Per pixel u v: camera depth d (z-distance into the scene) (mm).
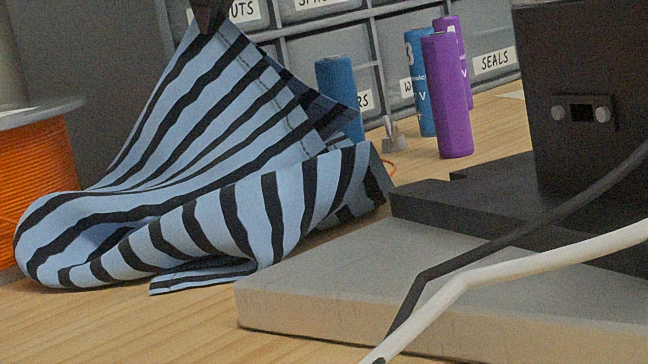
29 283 456
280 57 669
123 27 620
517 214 311
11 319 402
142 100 625
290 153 428
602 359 240
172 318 362
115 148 655
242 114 457
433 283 290
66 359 339
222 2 474
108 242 452
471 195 347
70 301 412
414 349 281
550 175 329
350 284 304
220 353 315
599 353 240
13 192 481
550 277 277
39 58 686
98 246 451
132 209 433
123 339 349
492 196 340
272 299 318
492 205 328
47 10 667
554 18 309
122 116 642
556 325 246
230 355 312
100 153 667
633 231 231
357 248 343
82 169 685
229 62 471
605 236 233
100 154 667
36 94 699
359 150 410
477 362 267
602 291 259
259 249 384
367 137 694
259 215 387
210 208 392
